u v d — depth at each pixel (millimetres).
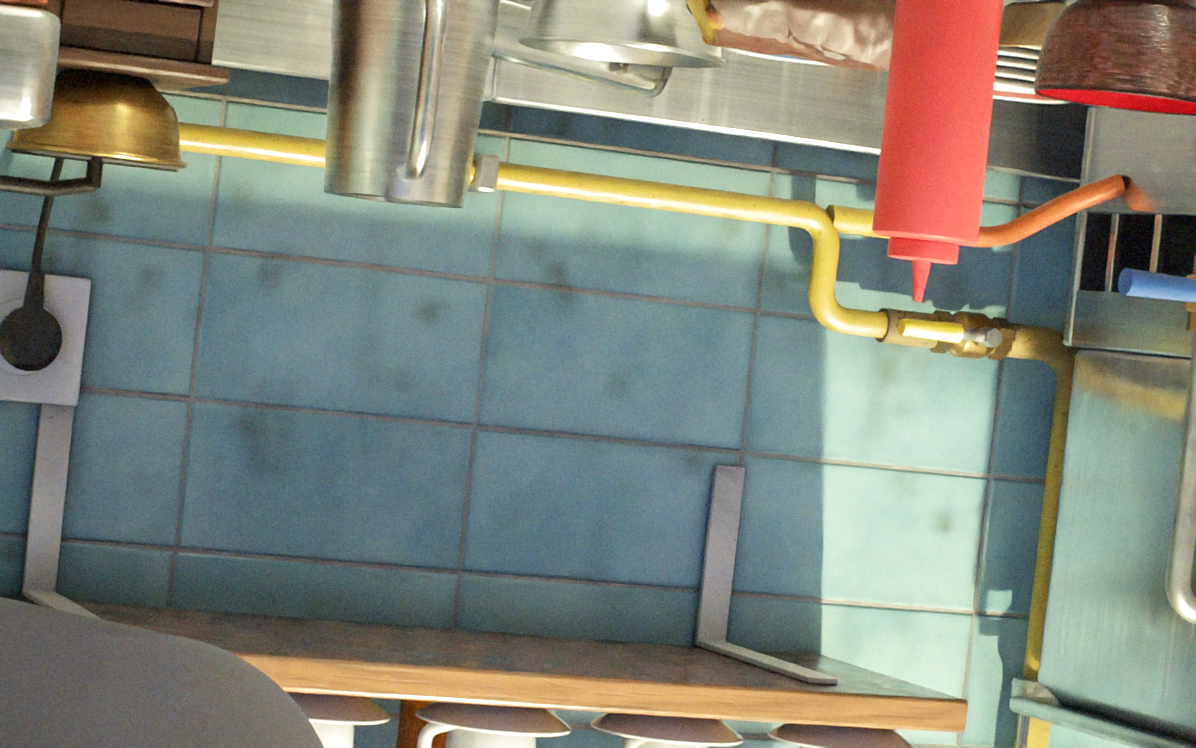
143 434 2104
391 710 2178
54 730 76
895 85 1655
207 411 2119
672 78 2207
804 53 1823
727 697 2023
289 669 1915
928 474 2320
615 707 1995
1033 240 2341
